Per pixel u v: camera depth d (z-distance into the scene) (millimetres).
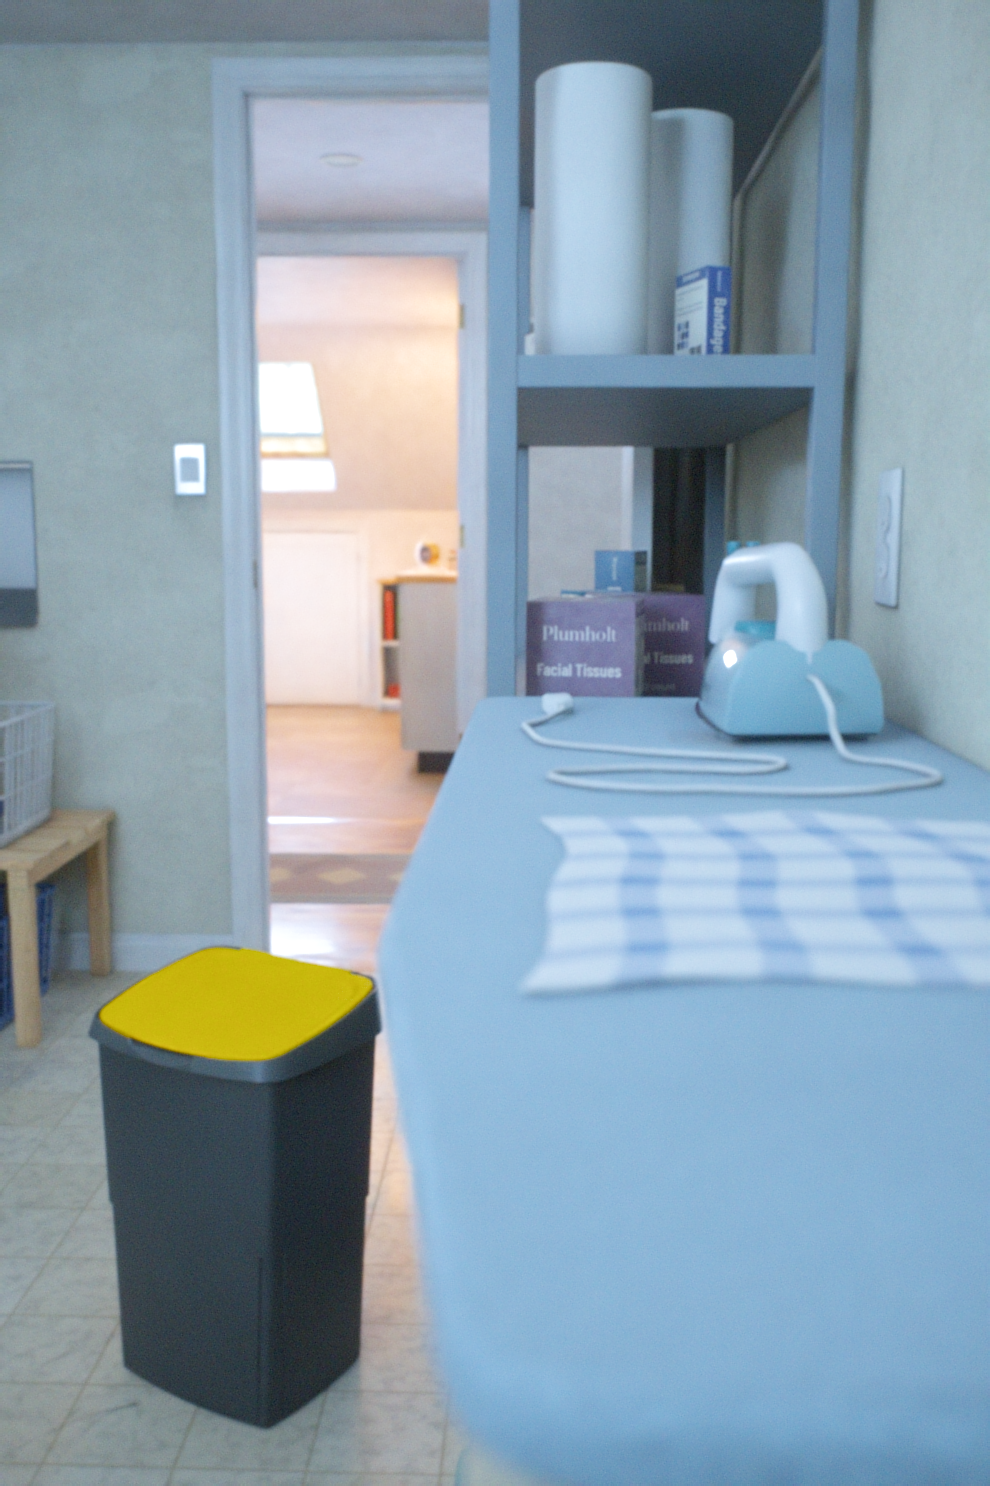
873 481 1266
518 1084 386
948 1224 308
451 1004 451
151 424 3230
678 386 1324
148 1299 1720
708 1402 246
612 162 1357
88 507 3262
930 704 1072
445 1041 418
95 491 3256
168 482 3248
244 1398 1661
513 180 1300
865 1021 437
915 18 1135
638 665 1459
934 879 614
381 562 8602
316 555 8620
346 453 8135
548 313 1395
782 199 1776
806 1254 295
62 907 3406
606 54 1467
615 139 1354
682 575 3035
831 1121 362
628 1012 444
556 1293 279
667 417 1658
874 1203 317
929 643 1077
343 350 7461
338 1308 1737
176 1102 1636
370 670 8702
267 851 3416
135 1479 1573
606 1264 290
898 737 1061
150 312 3193
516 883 609
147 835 3372
